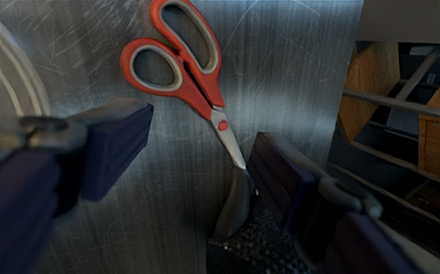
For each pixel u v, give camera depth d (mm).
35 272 181
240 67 217
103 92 161
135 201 208
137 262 235
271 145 67
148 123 73
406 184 4168
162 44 162
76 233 188
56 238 181
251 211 240
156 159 204
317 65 278
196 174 236
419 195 3673
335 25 269
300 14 234
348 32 287
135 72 168
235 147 241
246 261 188
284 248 191
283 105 270
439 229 2979
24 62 76
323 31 262
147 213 220
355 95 886
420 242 2226
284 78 255
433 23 605
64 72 145
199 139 222
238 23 199
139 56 166
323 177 50
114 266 221
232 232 215
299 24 238
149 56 169
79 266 201
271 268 179
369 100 851
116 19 150
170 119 197
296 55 252
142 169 200
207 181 248
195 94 189
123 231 212
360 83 1085
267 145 70
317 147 347
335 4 256
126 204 204
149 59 170
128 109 57
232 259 197
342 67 307
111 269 221
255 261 185
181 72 176
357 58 1015
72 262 196
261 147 72
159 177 212
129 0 150
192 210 251
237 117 238
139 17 157
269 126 270
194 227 263
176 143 209
